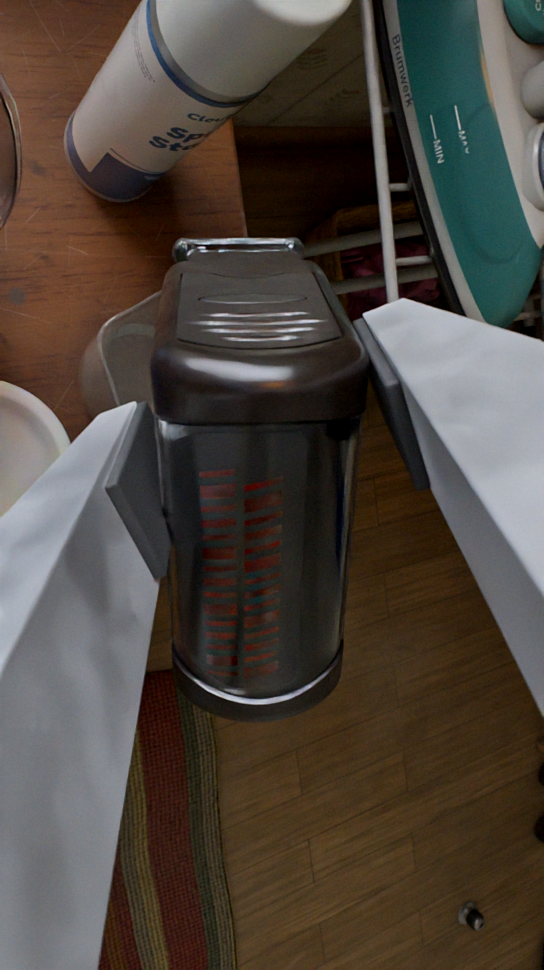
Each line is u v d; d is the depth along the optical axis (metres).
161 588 1.343
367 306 1.432
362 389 0.097
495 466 0.058
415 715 1.664
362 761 1.611
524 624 0.055
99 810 0.068
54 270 0.373
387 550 1.571
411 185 0.476
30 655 0.065
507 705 1.795
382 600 1.581
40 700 0.064
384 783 1.647
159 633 1.353
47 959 0.053
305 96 1.126
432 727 1.692
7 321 0.366
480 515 0.058
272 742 1.497
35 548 0.080
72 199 0.373
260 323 0.103
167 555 0.106
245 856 1.502
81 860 0.062
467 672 1.721
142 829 1.383
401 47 0.441
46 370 0.378
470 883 1.815
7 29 0.350
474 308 0.492
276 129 1.260
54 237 0.372
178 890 1.432
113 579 0.088
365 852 1.647
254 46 0.218
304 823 1.560
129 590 0.092
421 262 0.498
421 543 1.611
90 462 0.101
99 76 0.304
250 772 1.482
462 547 0.083
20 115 0.357
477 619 1.715
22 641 0.064
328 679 0.123
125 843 1.370
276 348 0.093
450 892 1.787
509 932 1.905
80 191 0.374
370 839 1.649
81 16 0.364
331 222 1.268
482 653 1.735
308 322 0.103
